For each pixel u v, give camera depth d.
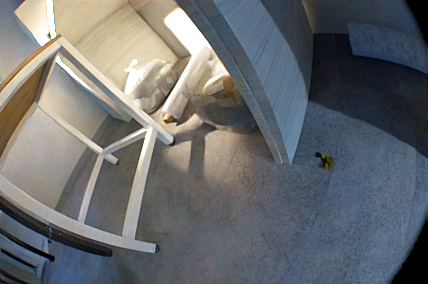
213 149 0.581
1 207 0.228
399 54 0.141
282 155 0.358
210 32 0.181
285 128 0.302
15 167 0.918
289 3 0.317
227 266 0.310
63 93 1.215
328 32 0.506
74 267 0.607
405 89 0.151
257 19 0.197
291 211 0.310
